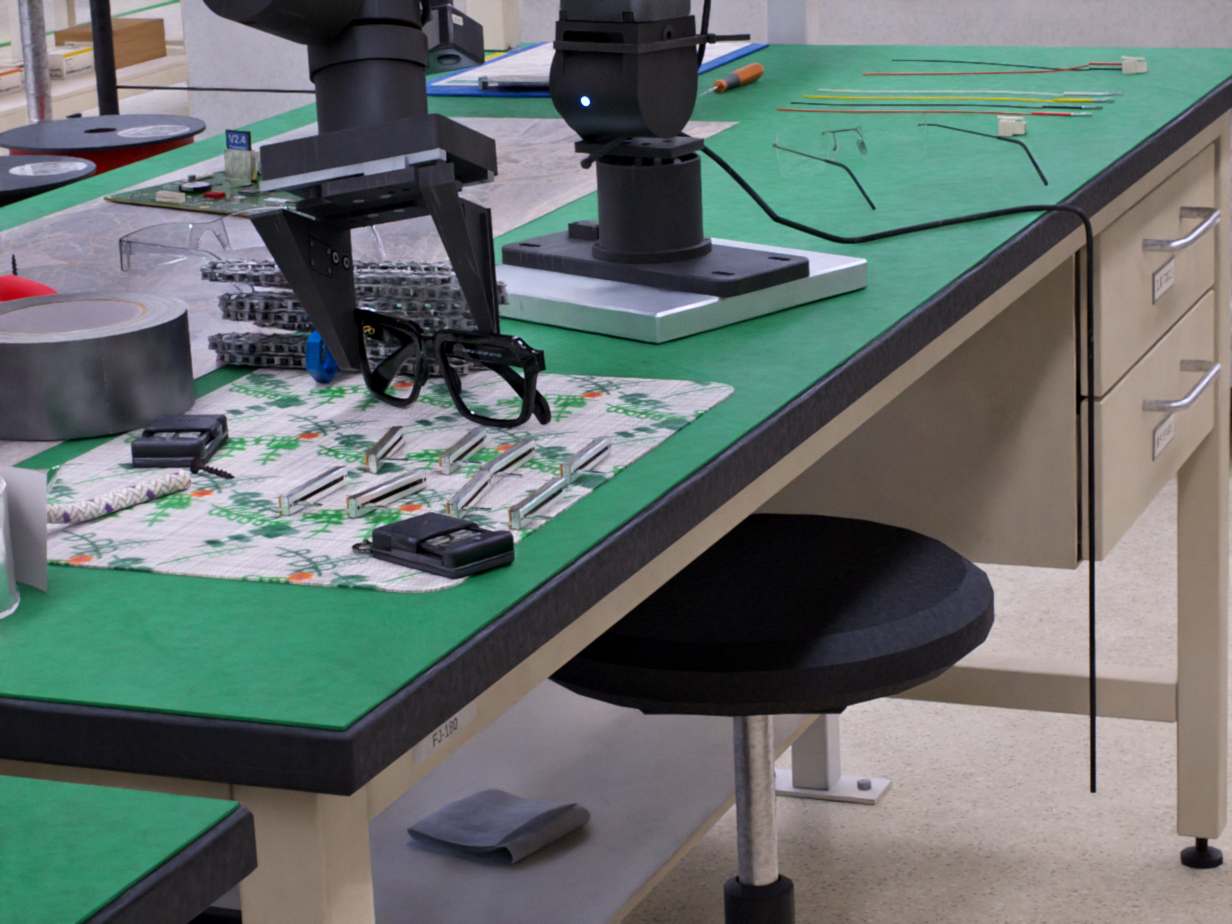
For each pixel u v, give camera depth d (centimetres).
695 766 267.2
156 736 117.4
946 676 294.1
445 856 250.1
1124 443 244.9
